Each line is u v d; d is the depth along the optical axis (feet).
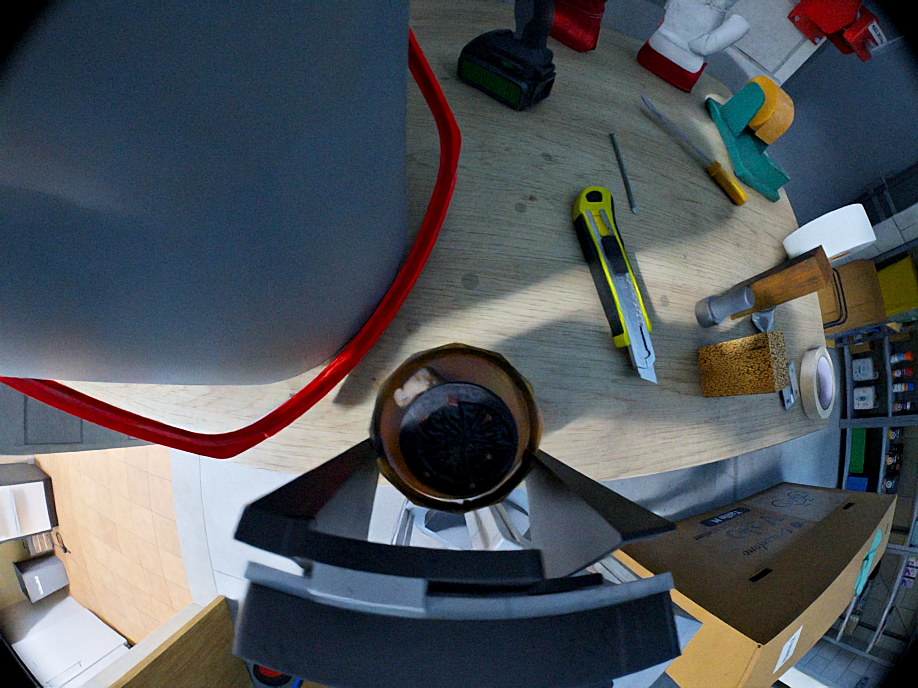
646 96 1.075
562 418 0.777
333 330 0.606
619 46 1.174
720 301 0.762
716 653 1.145
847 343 4.091
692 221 0.939
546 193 0.890
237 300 0.284
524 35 0.685
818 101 1.103
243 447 0.553
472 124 0.922
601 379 0.802
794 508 2.604
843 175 1.702
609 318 0.817
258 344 0.407
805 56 0.644
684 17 0.720
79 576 2.155
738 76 1.187
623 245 0.827
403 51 0.276
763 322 0.861
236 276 0.254
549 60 0.773
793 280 0.572
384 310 0.742
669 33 0.862
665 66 1.056
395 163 0.439
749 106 0.851
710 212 0.963
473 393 0.496
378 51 0.211
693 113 1.107
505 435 0.498
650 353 0.768
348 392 0.747
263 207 0.221
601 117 0.994
